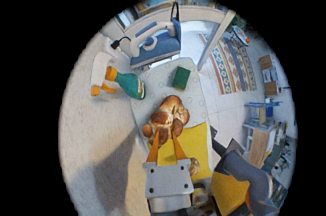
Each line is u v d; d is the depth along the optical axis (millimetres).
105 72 52
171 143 304
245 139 1242
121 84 115
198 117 273
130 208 131
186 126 284
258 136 652
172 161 333
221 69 817
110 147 144
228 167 436
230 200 705
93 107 86
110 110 158
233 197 693
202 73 878
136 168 247
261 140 587
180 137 296
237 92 930
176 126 214
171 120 223
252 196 156
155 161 117
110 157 136
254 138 759
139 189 216
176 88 239
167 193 66
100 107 113
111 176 119
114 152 157
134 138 288
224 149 598
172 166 96
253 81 767
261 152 593
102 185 80
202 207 1552
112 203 84
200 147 312
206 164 343
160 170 88
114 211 76
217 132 1182
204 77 899
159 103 255
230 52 640
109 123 152
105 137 130
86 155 58
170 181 78
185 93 245
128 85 133
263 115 614
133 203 154
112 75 72
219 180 1186
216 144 748
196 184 376
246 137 1226
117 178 138
